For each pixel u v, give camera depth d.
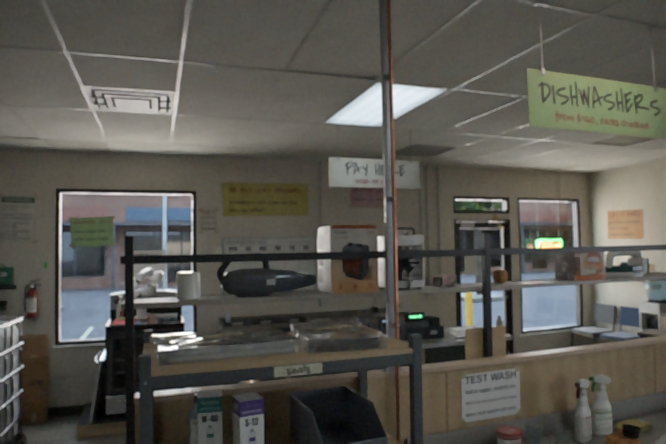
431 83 3.381
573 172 7.722
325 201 6.411
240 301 1.915
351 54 2.854
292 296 1.983
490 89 3.521
